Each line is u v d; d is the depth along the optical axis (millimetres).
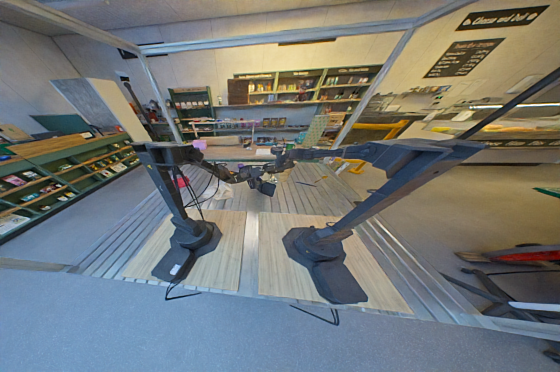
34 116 2675
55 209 1854
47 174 1746
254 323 874
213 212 628
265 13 2425
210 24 2577
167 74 3261
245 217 593
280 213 606
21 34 2526
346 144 3968
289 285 371
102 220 1720
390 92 2972
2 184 1496
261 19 2483
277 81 3199
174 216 378
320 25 2487
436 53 2657
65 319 926
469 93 3115
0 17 2234
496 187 1981
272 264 420
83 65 3244
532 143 2053
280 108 2340
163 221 592
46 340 846
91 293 1050
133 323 896
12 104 2474
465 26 2368
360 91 3177
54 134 1948
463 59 2685
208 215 612
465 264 1121
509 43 2489
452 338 789
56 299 1026
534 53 2563
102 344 822
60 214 1849
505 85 2959
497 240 1288
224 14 2420
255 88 3346
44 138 1857
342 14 2371
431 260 1158
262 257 440
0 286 1117
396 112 3172
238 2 2140
